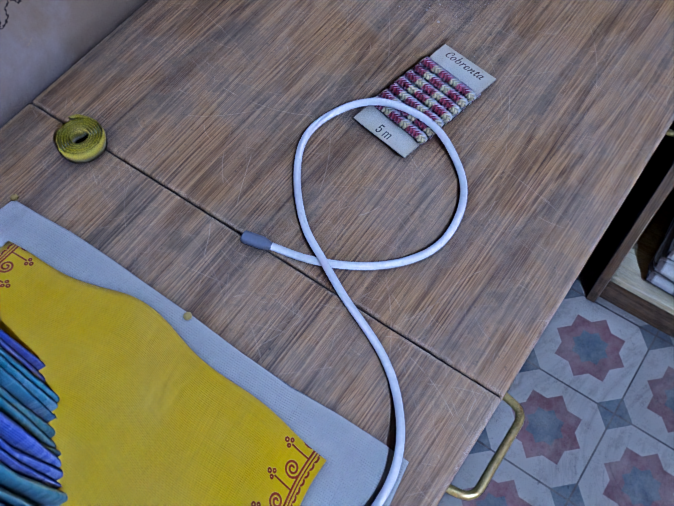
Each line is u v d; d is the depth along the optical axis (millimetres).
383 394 614
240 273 671
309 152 735
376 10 829
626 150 732
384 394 614
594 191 709
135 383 609
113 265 668
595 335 1539
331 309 652
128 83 781
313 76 783
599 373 1499
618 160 726
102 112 763
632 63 787
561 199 705
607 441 1433
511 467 1411
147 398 603
